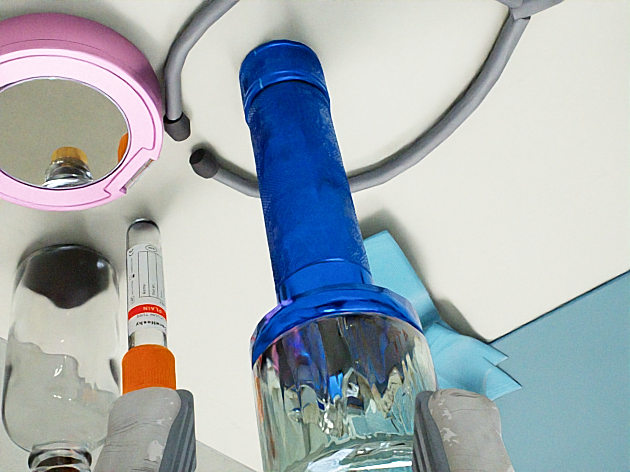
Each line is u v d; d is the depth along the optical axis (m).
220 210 0.351
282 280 0.240
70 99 0.282
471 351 0.435
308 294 0.219
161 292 0.323
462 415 0.148
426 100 0.327
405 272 0.372
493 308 0.422
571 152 0.356
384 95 0.322
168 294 0.381
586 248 0.400
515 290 0.414
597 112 0.343
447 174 0.355
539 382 0.469
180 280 0.376
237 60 0.303
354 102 0.323
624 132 0.353
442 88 0.324
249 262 0.375
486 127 0.340
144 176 0.333
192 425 0.156
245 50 0.300
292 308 0.218
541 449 0.521
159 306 0.317
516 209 0.375
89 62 0.273
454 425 0.146
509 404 0.481
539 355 0.451
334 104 0.322
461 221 0.376
